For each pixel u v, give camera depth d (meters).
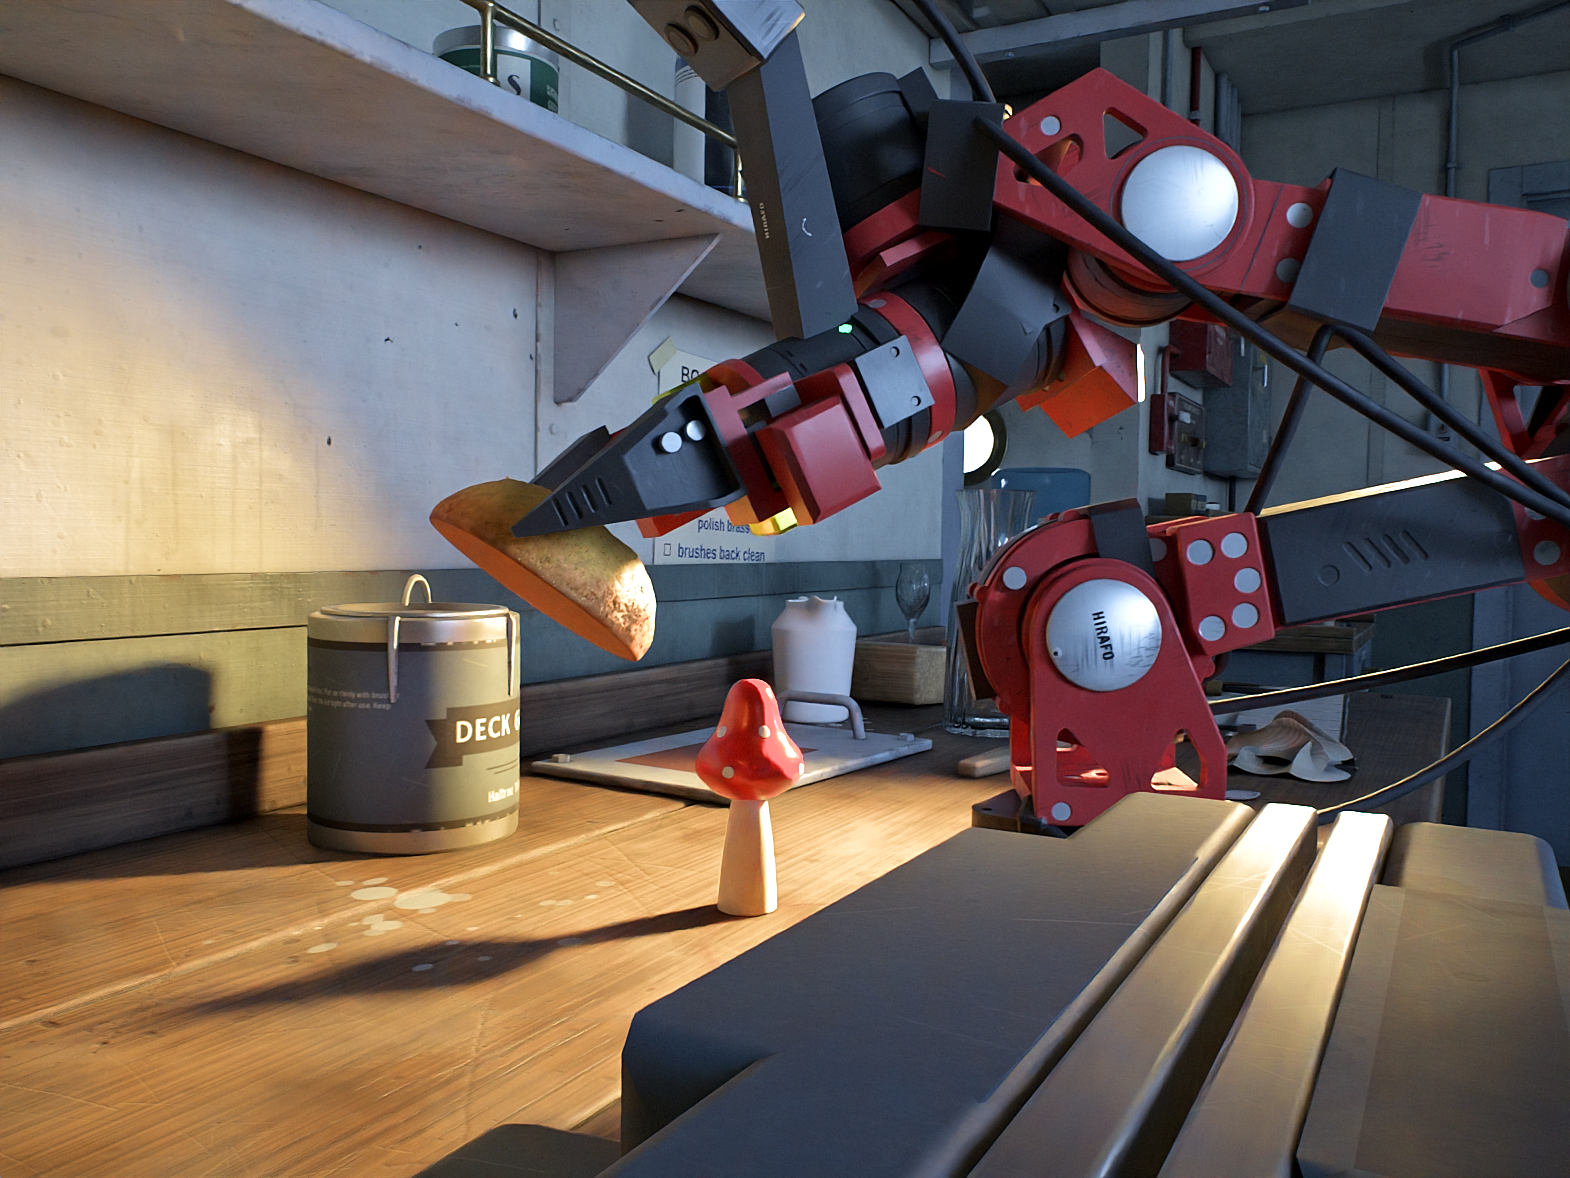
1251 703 0.470
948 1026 0.090
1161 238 0.397
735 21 0.375
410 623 0.614
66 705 0.624
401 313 0.810
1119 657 0.404
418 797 0.618
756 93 0.394
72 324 0.620
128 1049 0.386
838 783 0.822
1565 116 3.156
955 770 0.875
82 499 0.628
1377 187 0.399
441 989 0.440
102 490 0.637
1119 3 1.445
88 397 0.629
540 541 0.358
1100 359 0.430
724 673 1.138
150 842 0.638
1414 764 0.923
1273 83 3.269
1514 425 0.461
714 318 1.142
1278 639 2.520
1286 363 0.373
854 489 0.341
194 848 0.627
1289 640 2.510
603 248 0.915
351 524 0.779
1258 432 3.283
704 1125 0.074
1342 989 0.100
